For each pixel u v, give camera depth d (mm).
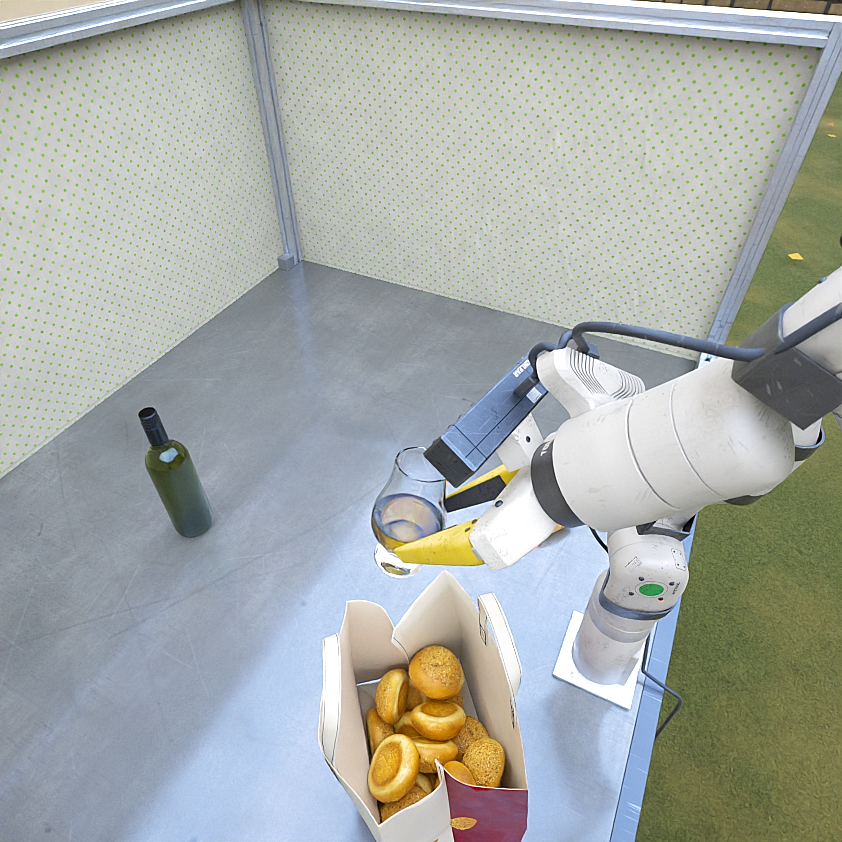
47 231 1179
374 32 1376
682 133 1227
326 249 1852
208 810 814
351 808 815
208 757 861
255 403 1419
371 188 1642
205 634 998
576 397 368
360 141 1567
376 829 595
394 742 750
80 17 1074
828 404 252
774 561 2071
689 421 293
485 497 494
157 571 1086
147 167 1341
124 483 1239
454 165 1492
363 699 918
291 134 1648
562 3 1146
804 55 1067
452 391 1448
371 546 1124
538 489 374
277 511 1185
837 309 230
